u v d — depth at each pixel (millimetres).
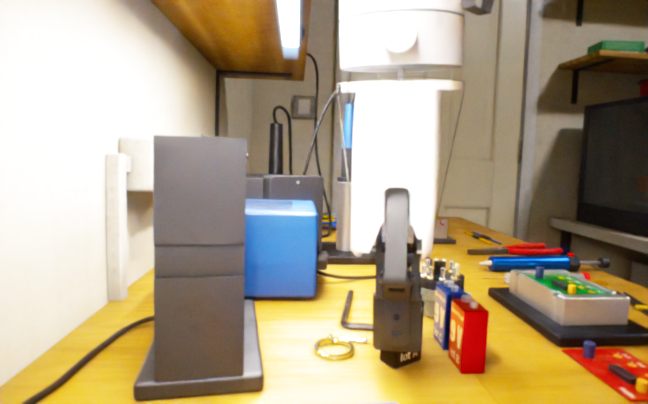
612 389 273
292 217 413
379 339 288
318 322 373
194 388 249
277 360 301
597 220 1601
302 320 376
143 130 494
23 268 279
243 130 1417
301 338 339
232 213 245
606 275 560
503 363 306
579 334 337
